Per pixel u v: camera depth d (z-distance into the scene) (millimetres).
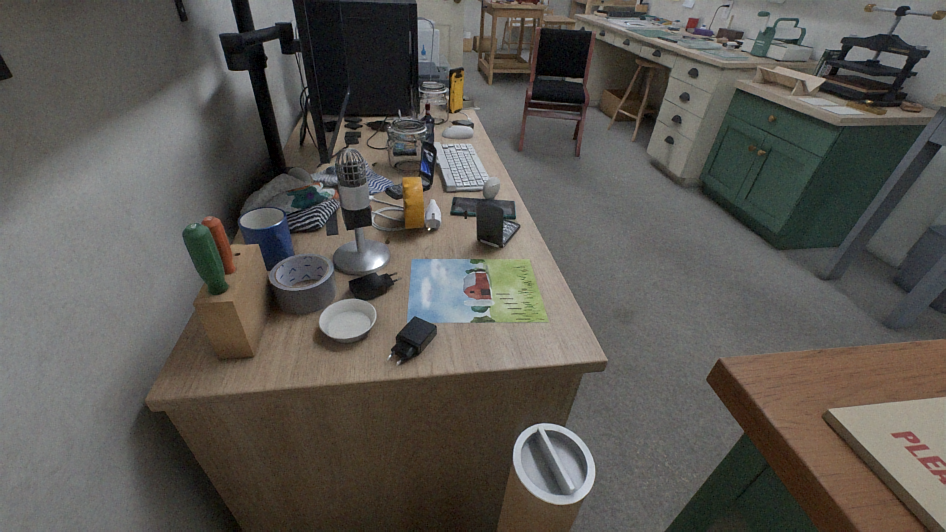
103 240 547
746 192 2375
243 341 593
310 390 581
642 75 4262
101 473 525
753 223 2421
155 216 664
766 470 433
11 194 423
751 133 2323
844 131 1870
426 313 701
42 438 445
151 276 646
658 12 3986
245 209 937
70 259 493
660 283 1987
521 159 3163
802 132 2032
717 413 1418
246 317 591
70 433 481
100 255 541
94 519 511
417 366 611
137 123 631
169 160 712
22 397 425
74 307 495
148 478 616
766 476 433
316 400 628
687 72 2687
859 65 2077
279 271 706
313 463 730
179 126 750
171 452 677
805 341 1712
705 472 1251
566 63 3213
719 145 2558
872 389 411
